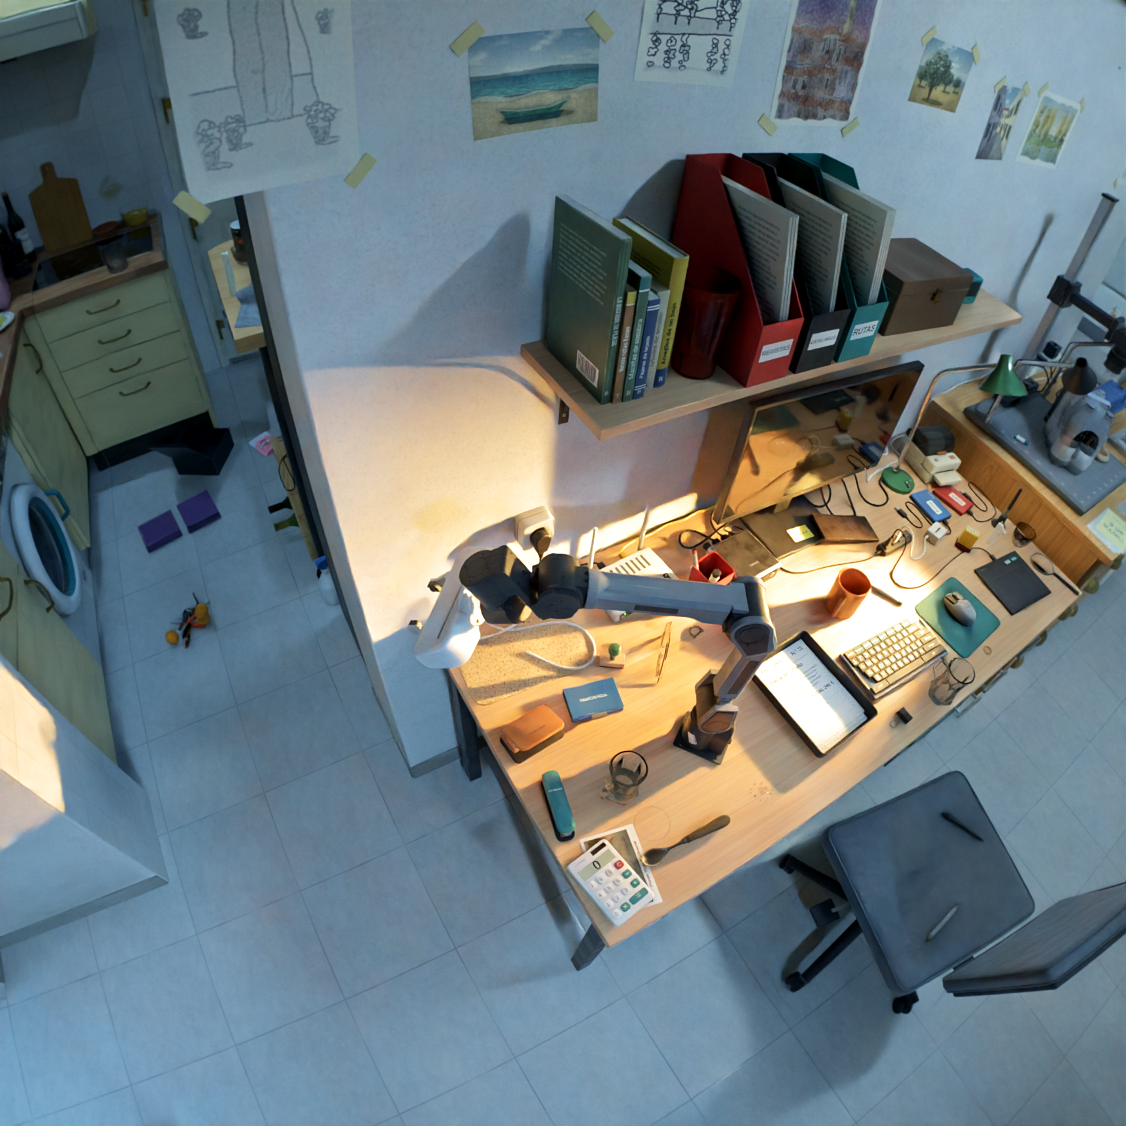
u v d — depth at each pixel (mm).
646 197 922
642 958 1656
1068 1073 1407
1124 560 2640
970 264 1492
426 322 903
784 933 1710
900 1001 1541
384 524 1149
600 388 914
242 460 2738
